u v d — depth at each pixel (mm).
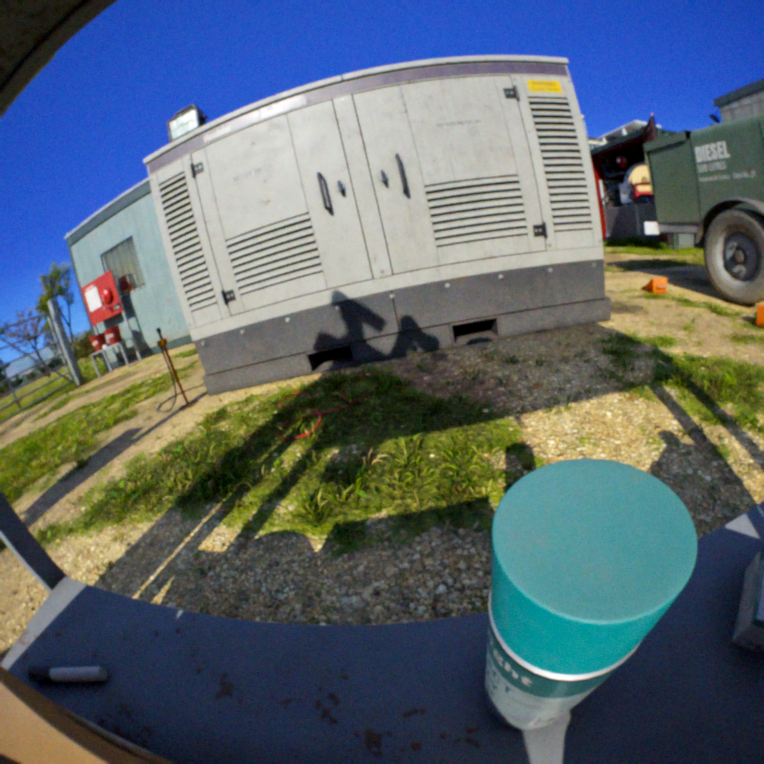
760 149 683
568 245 1174
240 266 1262
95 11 61
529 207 1125
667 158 1424
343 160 1082
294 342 1386
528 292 1266
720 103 2071
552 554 71
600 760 81
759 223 807
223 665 196
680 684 100
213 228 1187
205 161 1064
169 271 3830
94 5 56
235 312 1336
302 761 120
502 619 81
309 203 1153
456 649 194
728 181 1007
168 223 1171
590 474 93
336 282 1280
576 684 67
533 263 1217
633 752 75
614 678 130
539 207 1122
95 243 3601
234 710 156
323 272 1267
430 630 215
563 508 84
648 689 110
